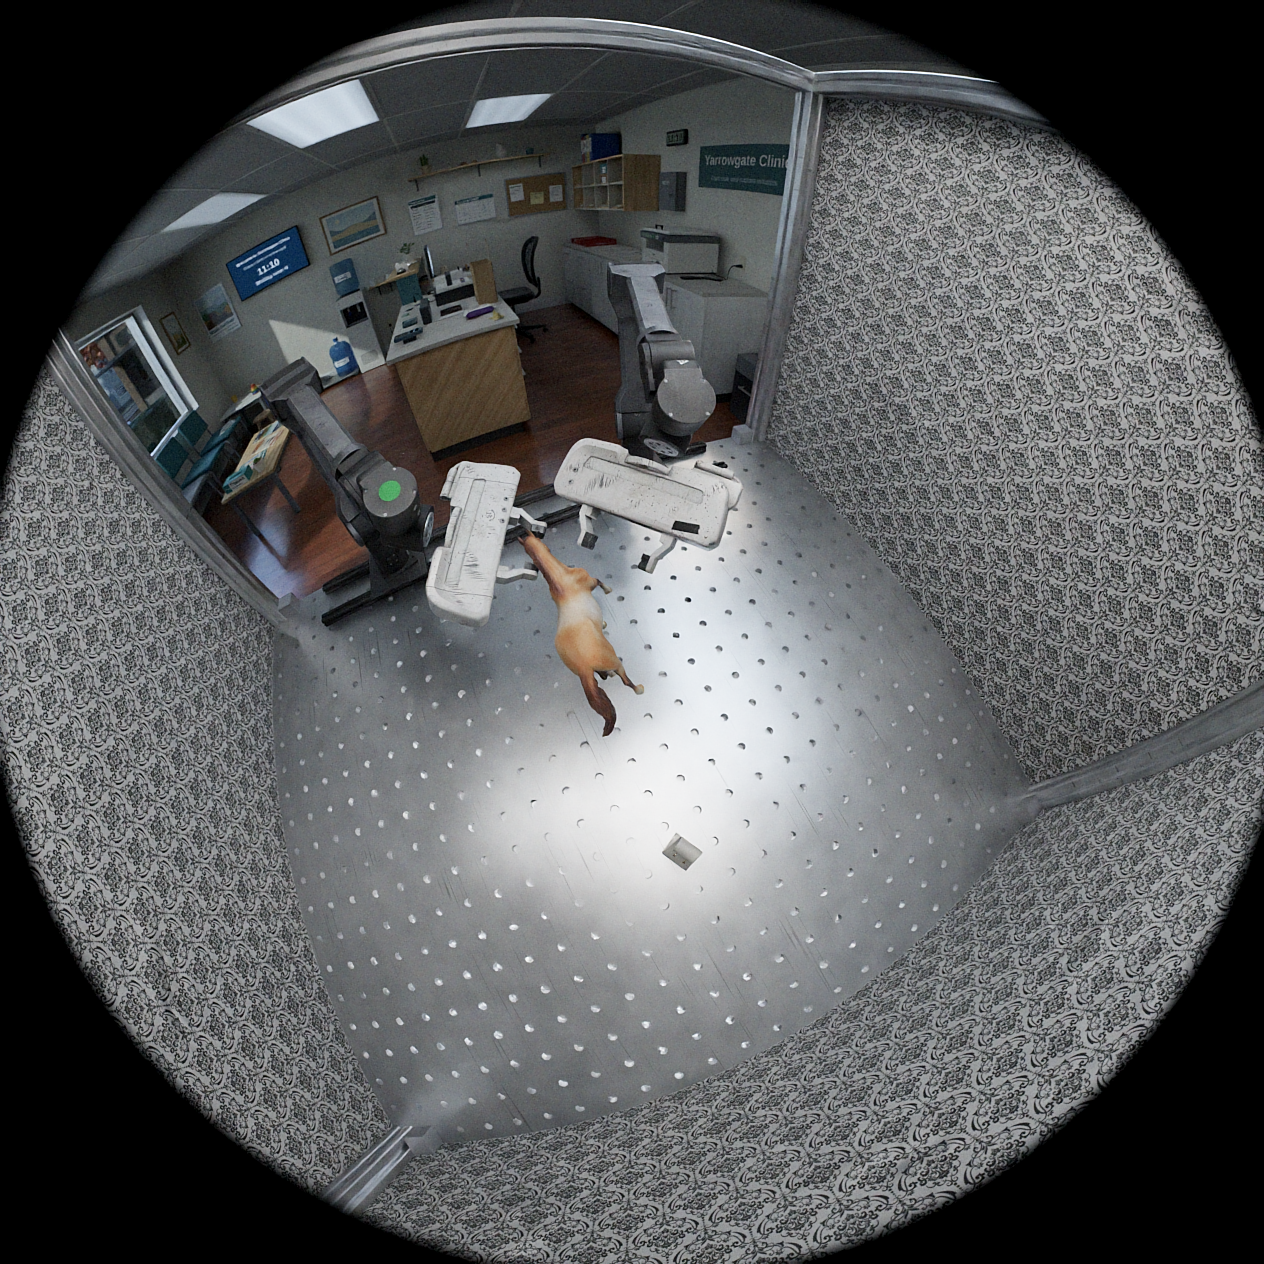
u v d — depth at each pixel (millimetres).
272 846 425
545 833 512
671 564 738
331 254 2262
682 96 1235
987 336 333
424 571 703
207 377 2295
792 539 774
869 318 496
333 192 1710
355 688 611
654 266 465
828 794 533
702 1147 189
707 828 517
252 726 502
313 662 634
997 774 521
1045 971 172
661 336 403
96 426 181
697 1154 180
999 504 448
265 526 2147
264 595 613
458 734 580
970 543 529
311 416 367
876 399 583
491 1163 193
